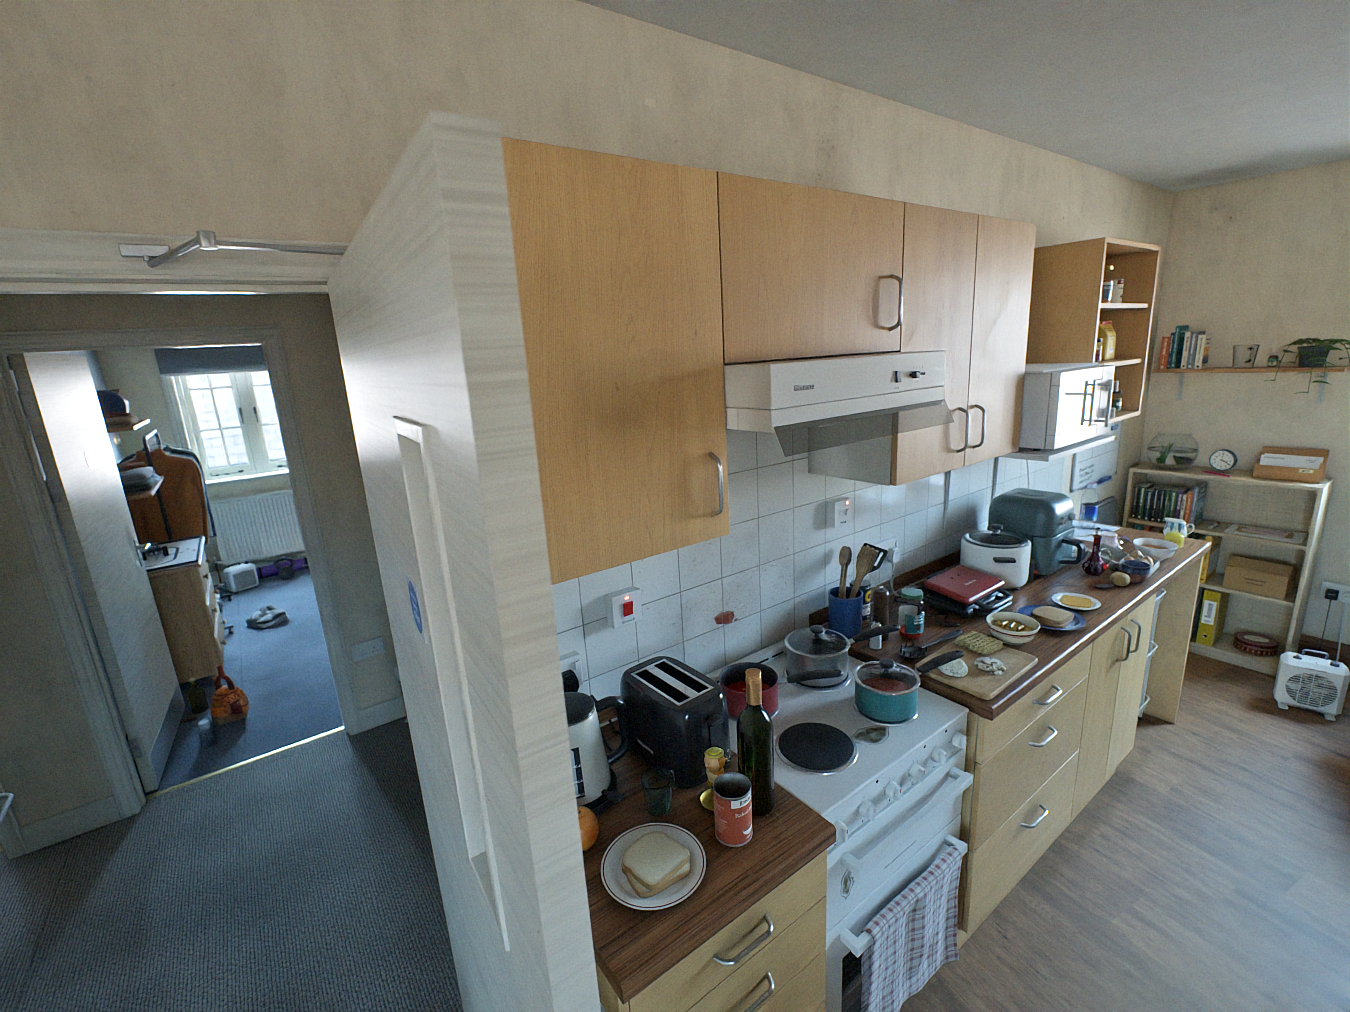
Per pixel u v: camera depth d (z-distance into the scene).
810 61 1.566
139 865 2.352
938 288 1.610
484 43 1.148
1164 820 2.286
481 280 0.406
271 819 2.564
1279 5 1.397
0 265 0.822
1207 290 3.300
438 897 2.142
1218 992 1.681
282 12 0.964
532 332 0.971
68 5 0.826
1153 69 1.720
